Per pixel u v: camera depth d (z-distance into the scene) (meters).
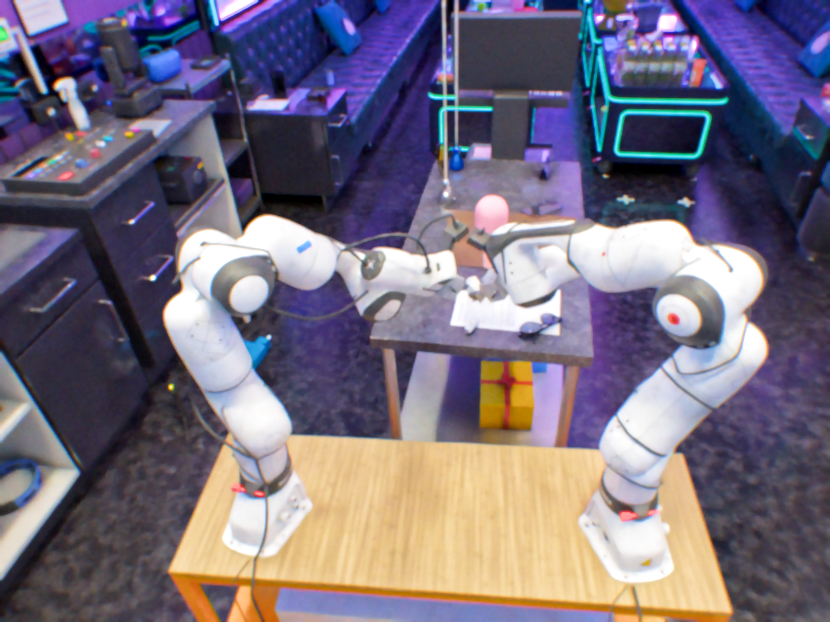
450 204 2.195
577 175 2.348
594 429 2.285
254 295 0.985
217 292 0.966
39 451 2.043
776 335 2.662
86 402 2.064
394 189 3.951
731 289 0.877
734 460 2.146
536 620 1.495
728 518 1.967
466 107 3.793
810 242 3.089
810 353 2.562
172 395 2.343
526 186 2.293
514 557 1.302
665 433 1.047
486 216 1.714
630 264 0.975
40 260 1.807
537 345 1.573
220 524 1.397
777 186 3.487
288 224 1.081
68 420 1.987
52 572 1.919
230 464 1.533
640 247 0.958
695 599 1.214
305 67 4.682
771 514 1.972
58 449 2.012
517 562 1.293
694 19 5.586
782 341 2.629
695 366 0.959
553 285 1.229
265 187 3.717
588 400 2.404
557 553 1.305
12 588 1.882
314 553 1.329
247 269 0.972
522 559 1.298
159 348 2.496
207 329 1.029
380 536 1.355
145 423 2.408
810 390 2.395
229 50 3.668
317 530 1.374
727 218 3.476
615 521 1.257
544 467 1.484
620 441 1.071
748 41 4.821
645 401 1.064
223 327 1.055
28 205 2.063
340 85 4.363
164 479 2.187
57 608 1.826
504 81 2.427
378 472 1.494
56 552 1.974
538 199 2.206
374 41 5.316
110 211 2.134
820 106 3.129
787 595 1.763
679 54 3.483
